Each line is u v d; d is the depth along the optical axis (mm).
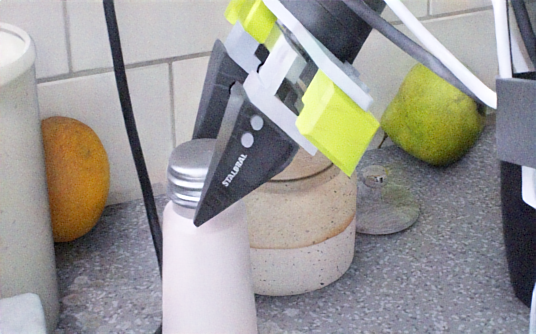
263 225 545
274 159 419
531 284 530
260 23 451
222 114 476
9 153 474
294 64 404
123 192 677
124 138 666
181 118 678
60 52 630
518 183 513
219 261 451
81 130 608
